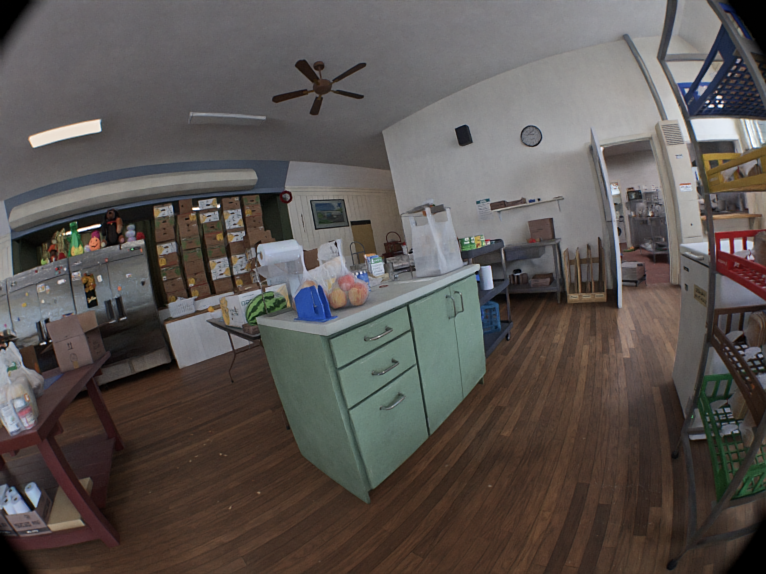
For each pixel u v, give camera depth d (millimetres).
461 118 3994
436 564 602
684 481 382
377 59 2807
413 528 789
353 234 7664
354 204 7744
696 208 1672
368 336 970
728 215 1290
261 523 854
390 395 1037
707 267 549
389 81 3392
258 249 1194
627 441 783
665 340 1340
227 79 2413
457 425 1407
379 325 1013
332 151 5813
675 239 2128
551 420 1181
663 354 1210
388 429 1018
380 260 1784
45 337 1795
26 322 1524
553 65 2644
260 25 1741
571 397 1296
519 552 547
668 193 2065
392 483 1068
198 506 907
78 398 2209
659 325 1579
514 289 3487
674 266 2203
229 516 875
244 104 3086
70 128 1438
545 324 2531
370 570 616
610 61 1995
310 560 669
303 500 1010
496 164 3833
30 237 2337
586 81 2406
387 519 858
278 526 844
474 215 4336
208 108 2835
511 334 2535
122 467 1076
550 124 3044
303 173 6244
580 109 2646
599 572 312
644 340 1496
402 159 5055
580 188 3026
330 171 6774
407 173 5061
